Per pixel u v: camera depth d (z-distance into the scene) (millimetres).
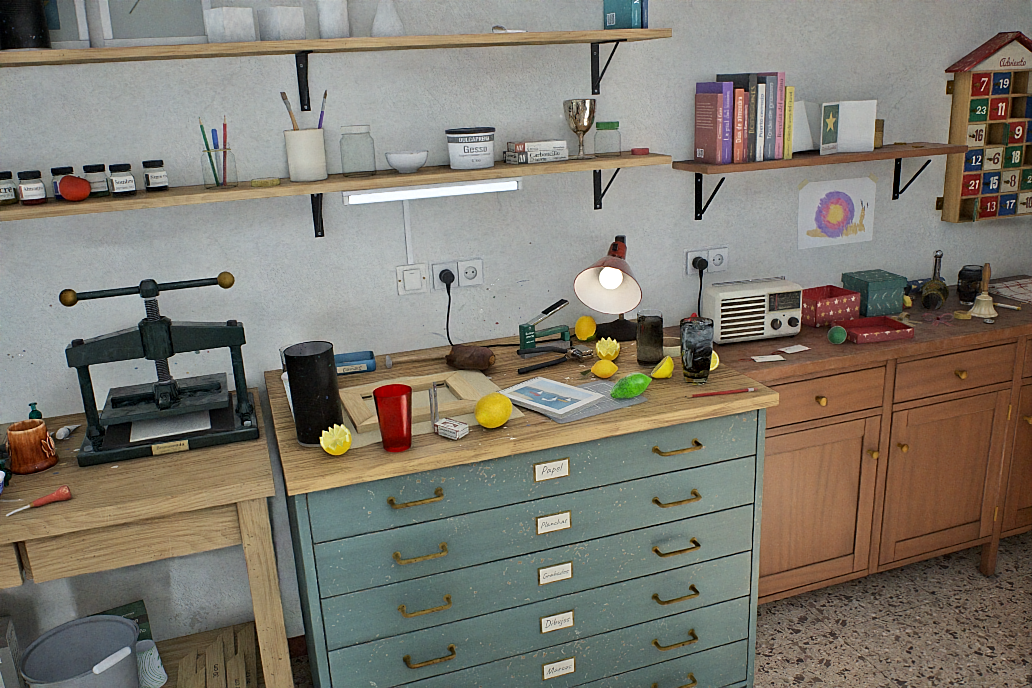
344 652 1814
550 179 2428
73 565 1700
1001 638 2482
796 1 2531
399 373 2229
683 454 1963
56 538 1676
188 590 2399
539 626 1959
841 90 2660
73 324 2123
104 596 2326
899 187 2828
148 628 2225
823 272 2817
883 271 2750
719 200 2621
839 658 2439
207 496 1723
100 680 1900
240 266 2217
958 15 2728
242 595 2455
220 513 1771
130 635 2059
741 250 2693
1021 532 2784
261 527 1787
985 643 2465
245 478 1759
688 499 1961
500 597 1904
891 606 2660
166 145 2086
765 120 2401
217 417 1996
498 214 2406
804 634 2551
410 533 1791
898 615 2615
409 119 2258
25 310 2079
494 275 2449
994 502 2703
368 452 1758
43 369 2127
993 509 2710
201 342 1958
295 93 2151
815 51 2595
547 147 2250
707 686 2178
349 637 1809
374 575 1789
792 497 2430
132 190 1952
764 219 2691
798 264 2777
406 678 1881
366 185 2050
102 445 1865
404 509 1772
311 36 2128
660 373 2069
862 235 2828
